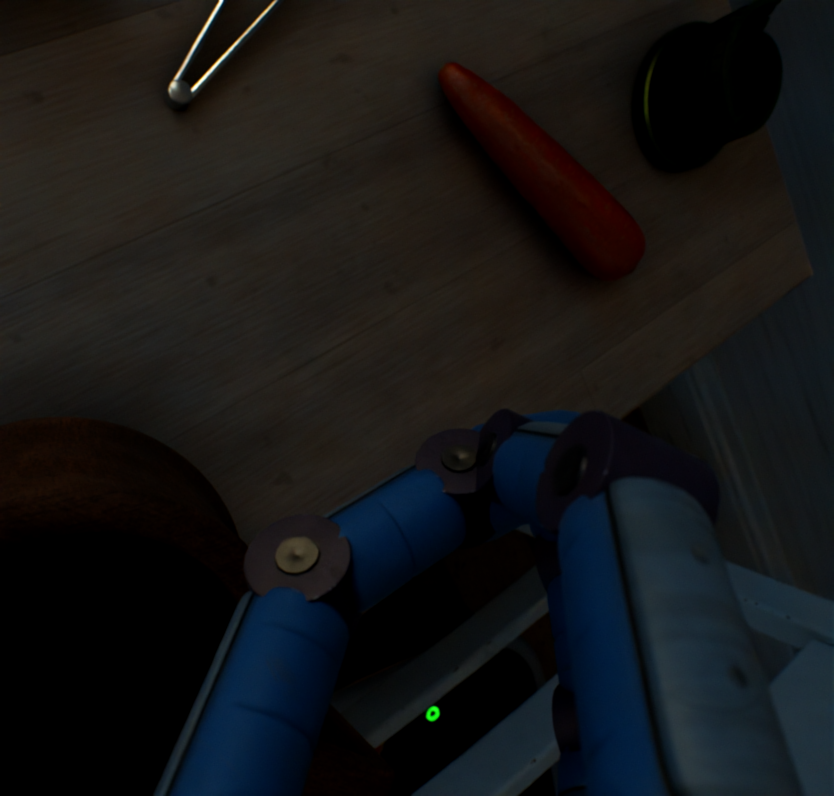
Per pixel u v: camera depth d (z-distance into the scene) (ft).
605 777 0.222
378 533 0.407
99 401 1.091
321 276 1.248
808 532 4.393
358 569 0.398
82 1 1.064
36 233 1.045
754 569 4.831
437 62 1.341
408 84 1.315
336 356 1.266
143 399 1.120
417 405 1.343
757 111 1.557
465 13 1.365
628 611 0.253
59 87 1.053
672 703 0.223
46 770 0.809
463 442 0.453
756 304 1.769
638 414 4.925
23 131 1.034
